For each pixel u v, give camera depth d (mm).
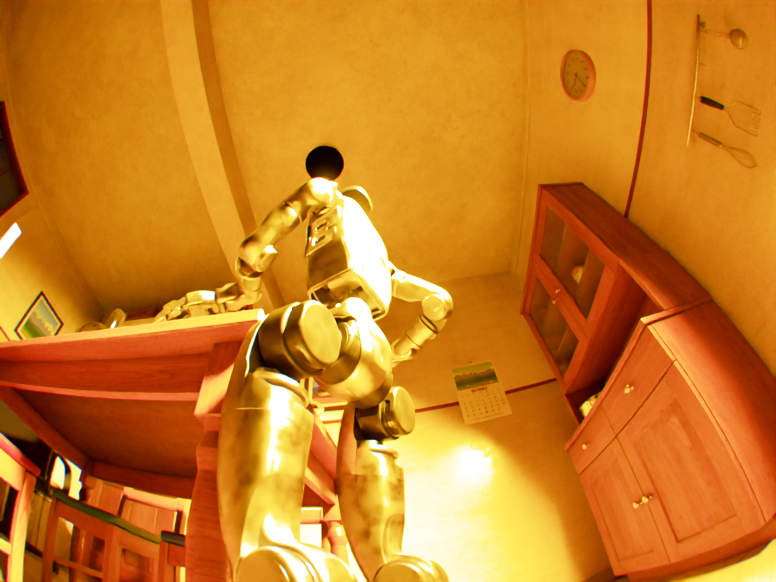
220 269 2677
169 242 2420
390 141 2283
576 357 1533
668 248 1122
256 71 1805
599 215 1399
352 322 490
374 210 2596
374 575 317
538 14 1581
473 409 2043
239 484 242
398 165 2403
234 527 207
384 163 2378
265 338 380
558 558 1179
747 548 289
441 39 1870
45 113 1339
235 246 2273
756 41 386
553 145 1941
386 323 2744
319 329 403
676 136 931
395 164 2395
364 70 1945
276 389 321
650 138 1086
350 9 1664
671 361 735
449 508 1531
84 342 440
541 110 1969
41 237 1740
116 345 457
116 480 775
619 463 968
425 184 2525
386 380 514
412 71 1993
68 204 1913
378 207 2586
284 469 270
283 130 2101
